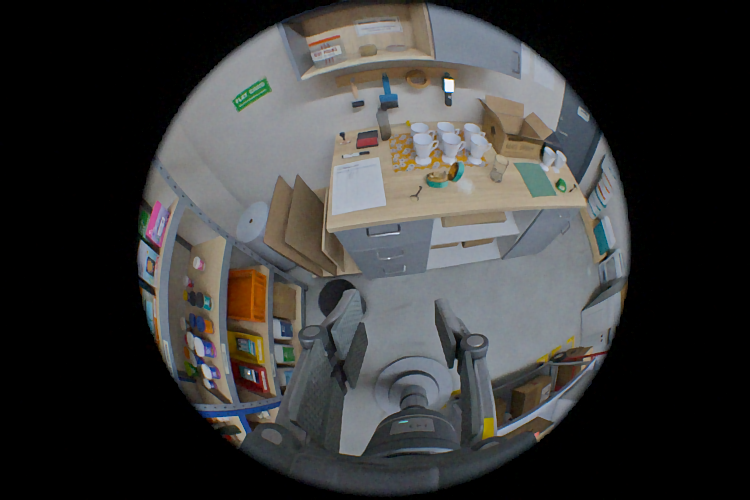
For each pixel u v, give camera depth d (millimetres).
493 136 837
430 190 818
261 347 952
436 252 1549
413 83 742
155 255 297
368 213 811
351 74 690
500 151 825
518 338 1273
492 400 68
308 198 1399
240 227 1297
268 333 1009
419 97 865
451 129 823
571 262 1391
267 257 1485
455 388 1214
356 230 893
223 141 838
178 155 554
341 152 982
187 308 672
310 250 1334
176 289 628
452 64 625
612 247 936
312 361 92
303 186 1343
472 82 717
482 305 1443
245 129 841
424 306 1512
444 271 1594
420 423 412
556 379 939
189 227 826
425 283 1579
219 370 526
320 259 1448
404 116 990
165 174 283
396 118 1002
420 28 346
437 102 890
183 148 588
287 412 58
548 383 731
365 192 852
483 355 107
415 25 360
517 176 802
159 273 296
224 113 642
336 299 1547
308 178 1379
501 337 1312
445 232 1178
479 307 1442
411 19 338
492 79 655
